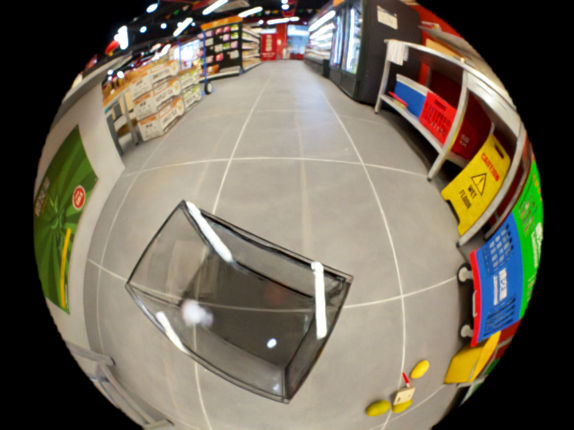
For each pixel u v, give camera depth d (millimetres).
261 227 565
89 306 249
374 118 1189
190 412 151
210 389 256
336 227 574
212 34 1354
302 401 258
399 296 439
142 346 282
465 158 627
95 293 315
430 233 570
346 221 589
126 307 349
